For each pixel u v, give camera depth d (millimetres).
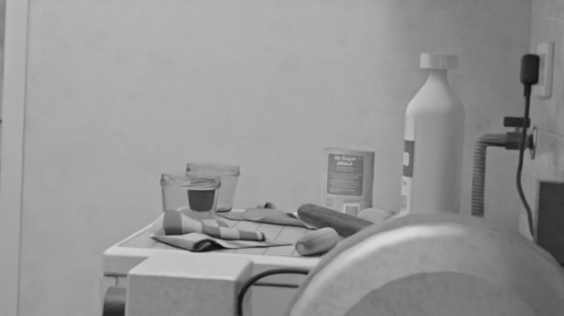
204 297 1210
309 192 1935
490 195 1912
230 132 1939
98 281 1971
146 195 1956
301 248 1418
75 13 1949
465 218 1018
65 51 1954
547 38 1665
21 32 1951
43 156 1966
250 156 1939
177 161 1949
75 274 1973
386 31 1910
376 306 980
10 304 1979
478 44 1900
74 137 1960
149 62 1943
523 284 974
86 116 1957
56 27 1952
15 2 1949
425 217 1021
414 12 1905
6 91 1959
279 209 1940
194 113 1942
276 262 1395
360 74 1917
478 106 1905
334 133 1926
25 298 1982
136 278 1214
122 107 1951
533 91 1801
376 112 1919
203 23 1933
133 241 1484
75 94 1956
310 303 996
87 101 1955
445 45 1904
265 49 1927
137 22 1941
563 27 1509
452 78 1906
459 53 1903
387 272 980
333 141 1927
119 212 1961
